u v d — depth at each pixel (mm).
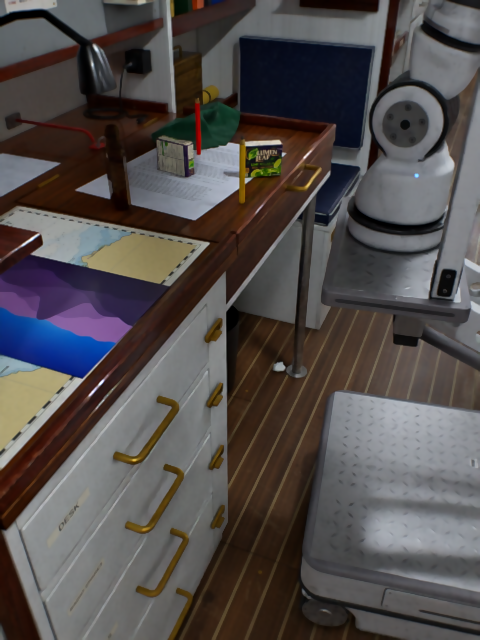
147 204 1206
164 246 1063
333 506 1282
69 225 1129
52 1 1204
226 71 2375
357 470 1363
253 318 2278
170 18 1600
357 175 2241
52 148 1473
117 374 756
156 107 1717
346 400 1553
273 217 1242
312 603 1268
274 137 1550
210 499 1269
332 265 930
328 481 1337
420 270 918
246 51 2255
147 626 1078
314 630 1309
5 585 631
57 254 1037
